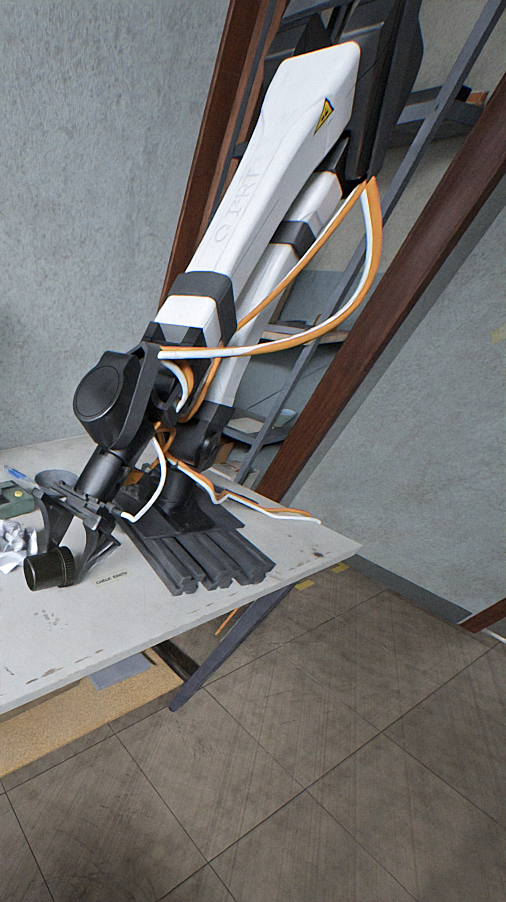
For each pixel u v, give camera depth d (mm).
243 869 884
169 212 677
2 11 441
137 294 760
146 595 496
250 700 1221
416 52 258
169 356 296
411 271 1124
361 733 1139
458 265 1148
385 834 940
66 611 473
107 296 736
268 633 1440
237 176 287
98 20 479
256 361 1793
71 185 587
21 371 766
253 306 367
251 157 280
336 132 271
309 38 256
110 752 1090
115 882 864
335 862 896
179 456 488
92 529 372
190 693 1055
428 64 1077
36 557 458
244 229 288
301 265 330
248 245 297
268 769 1058
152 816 967
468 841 930
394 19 228
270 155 270
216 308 314
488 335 1160
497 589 1349
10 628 451
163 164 621
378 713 1190
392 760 1079
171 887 858
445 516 1400
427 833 943
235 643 828
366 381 1388
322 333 288
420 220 1073
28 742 919
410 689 1257
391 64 249
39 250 630
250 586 511
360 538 1678
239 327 344
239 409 1918
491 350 1165
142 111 562
